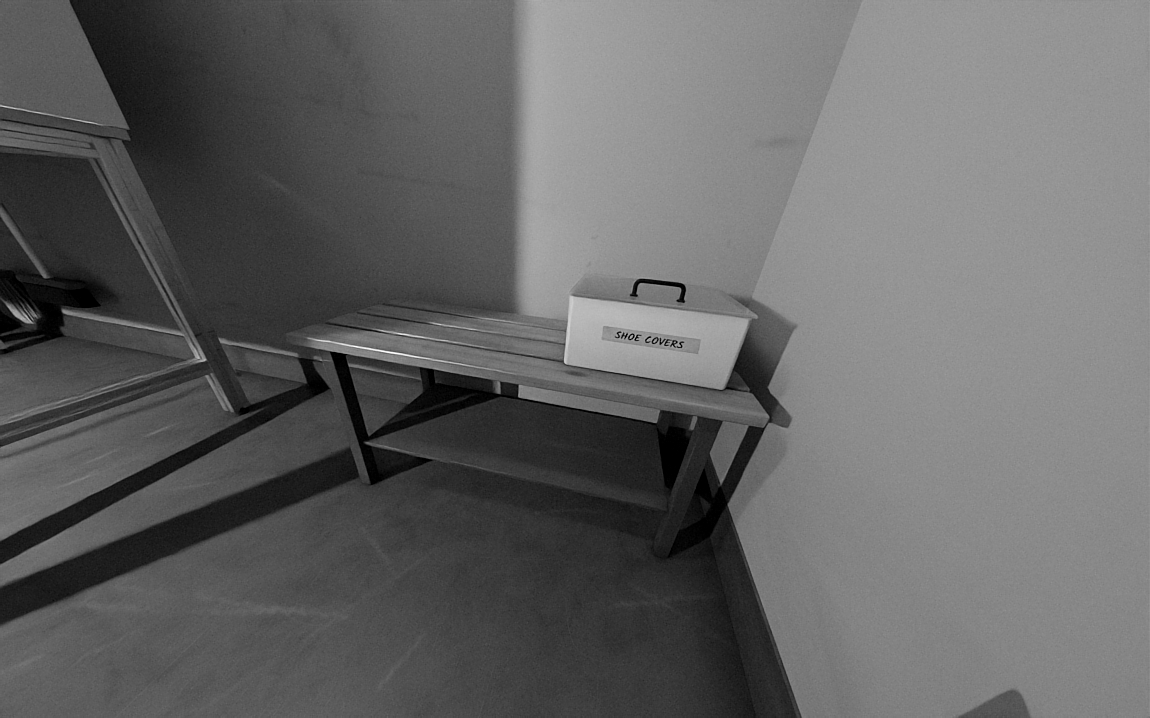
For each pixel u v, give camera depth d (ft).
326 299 3.192
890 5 1.394
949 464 0.872
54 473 2.380
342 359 2.041
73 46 1.903
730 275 2.301
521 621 1.755
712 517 2.343
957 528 0.829
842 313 1.378
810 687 1.220
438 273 2.794
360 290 3.054
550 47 1.940
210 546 1.987
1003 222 0.839
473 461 2.238
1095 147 0.691
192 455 2.647
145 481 2.380
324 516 2.237
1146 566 0.547
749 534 1.836
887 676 0.943
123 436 2.780
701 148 2.006
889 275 1.168
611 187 2.210
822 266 1.569
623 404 3.001
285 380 3.831
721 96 1.875
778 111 1.852
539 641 1.679
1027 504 0.706
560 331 2.362
